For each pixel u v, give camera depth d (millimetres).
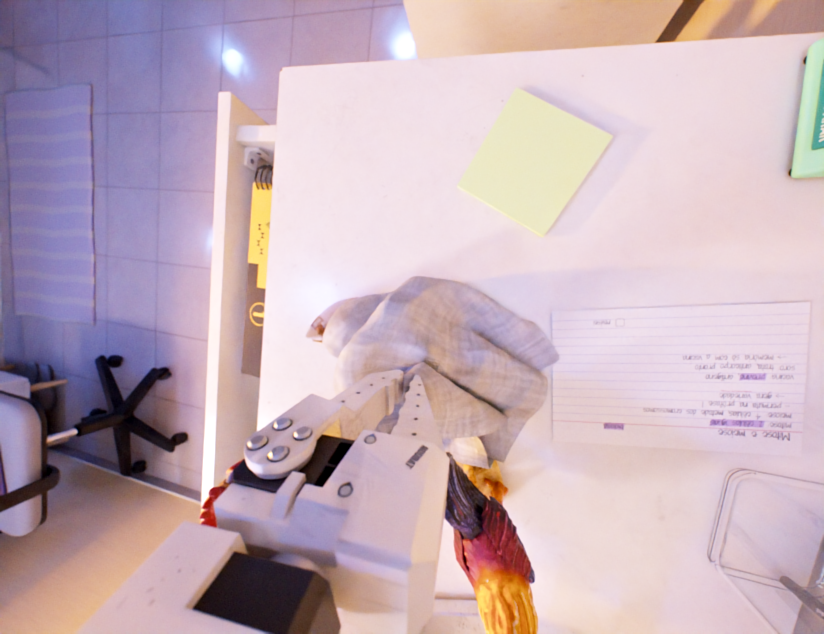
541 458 224
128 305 1338
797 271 178
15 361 1570
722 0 369
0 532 966
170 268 1261
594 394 210
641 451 207
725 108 180
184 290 1253
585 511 219
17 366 1569
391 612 73
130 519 1148
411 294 188
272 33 1057
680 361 196
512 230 215
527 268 215
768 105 175
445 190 224
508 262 218
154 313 1304
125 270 1325
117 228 1315
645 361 201
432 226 229
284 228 261
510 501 232
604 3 410
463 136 218
